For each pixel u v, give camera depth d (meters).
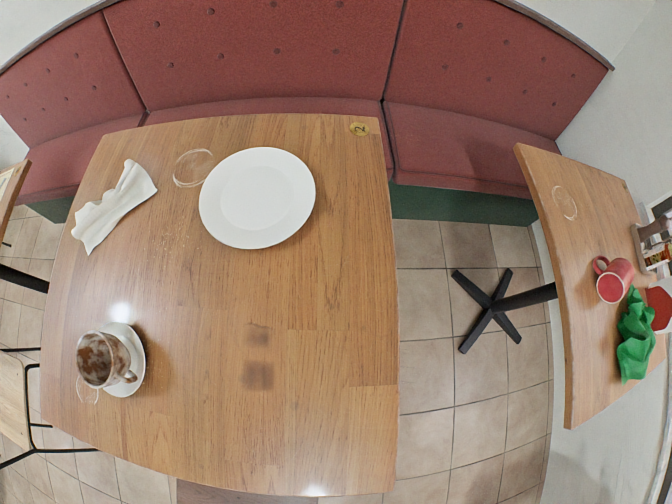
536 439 0.867
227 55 0.737
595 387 0.313
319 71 0.822
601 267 0.407
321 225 0.418
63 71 0.594
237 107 0.908
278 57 0.764
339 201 0.434
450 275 1.173
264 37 0.687
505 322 1.043
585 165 0.521
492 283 1.162
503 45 0.608
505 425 0.913
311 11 0.606
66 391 0.299
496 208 1.103
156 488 0.775
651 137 0.405
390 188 1.004
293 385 0.336
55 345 0.326
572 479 0.582
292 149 0.470
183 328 0.357
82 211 0.386
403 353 1.051
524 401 0.949
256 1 0.562
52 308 0.349
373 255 0.403
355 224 0.420
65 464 0.722
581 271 0.402
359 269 0.395
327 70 0.818
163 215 0.419
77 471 0.724
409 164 0.828
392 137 0.878
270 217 0.414
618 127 0.571
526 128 0.938
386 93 0.904
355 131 0.488
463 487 0.811
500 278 1.172
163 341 0.348
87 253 0.389
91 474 0.737
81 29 0.473
